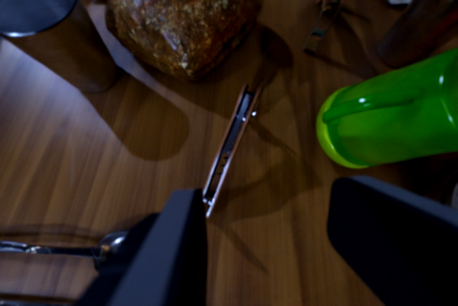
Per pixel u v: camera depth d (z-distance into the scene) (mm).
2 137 182
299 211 170
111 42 226
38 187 168
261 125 197
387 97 99
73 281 146
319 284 152
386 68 230
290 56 230
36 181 169
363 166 163
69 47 147
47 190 167
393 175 185
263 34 241
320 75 222
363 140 130
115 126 190
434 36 184
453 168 190
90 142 184
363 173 184
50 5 163
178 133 190
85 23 150
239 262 155
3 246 142
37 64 211
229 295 147
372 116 120
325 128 156
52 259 150
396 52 214
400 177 184
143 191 170
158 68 202
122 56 220
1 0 143
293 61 228
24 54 215
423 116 97
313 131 197
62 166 175
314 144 192
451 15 165
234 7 177
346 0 269
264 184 177
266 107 205
